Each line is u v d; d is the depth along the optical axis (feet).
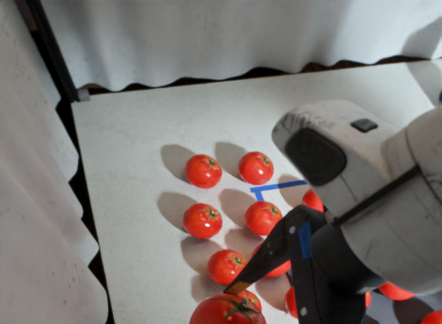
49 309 1.363
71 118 5.591
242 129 2.670
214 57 2.668
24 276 1.187
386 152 0.575
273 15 2.563
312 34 2.741
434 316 2.034
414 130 0.540
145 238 2.257
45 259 1.326
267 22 2.609
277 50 2.803
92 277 1.846
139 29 2.350
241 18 2.471
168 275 2.177
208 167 2.263
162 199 2.376
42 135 1.984
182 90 2.761
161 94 2.725
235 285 1.134
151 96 2.708
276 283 2.224
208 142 2.593
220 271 2.005
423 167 0.509
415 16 2.852
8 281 1.085
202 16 2.402
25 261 1.185
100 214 2.291
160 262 2.205
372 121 0.655
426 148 0.510
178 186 2.427
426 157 0.507
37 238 1.273
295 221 0.879
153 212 2.333
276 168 2.562
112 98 2.665
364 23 2.787
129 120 2.601
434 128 0.514
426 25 2.913
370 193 0.562
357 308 0.765
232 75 2.854
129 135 2.550
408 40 3.040
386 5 2.652
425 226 0.528
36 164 1.458
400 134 0.570
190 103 2.718
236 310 1.073
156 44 2.463
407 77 3.060
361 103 2.890
